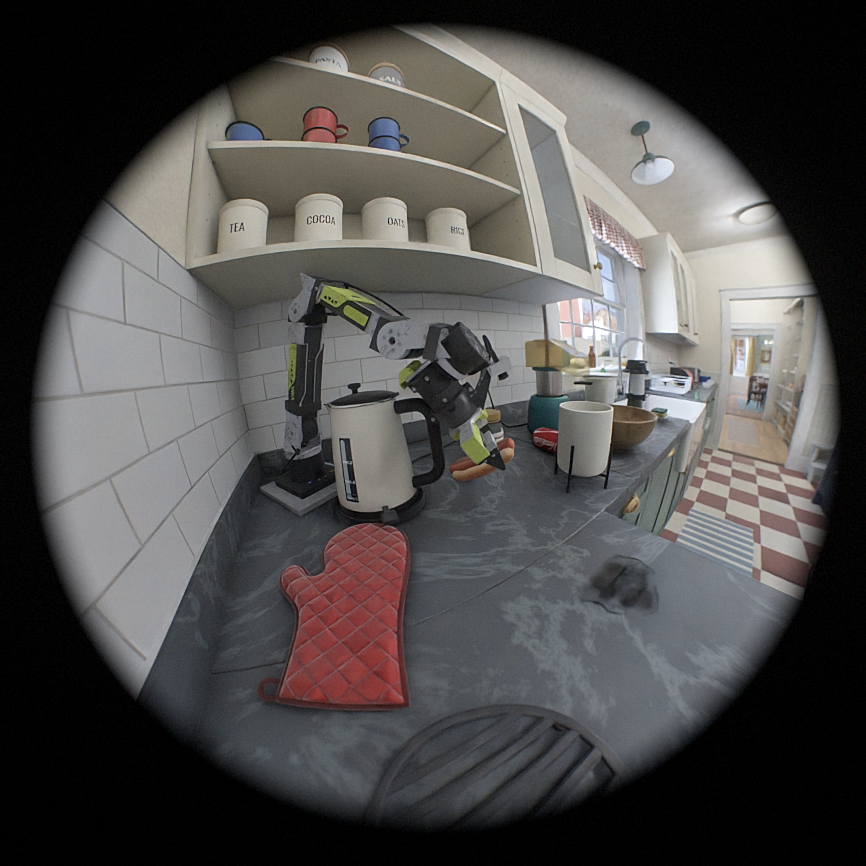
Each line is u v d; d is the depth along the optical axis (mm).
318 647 173
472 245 797
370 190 493
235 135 223
